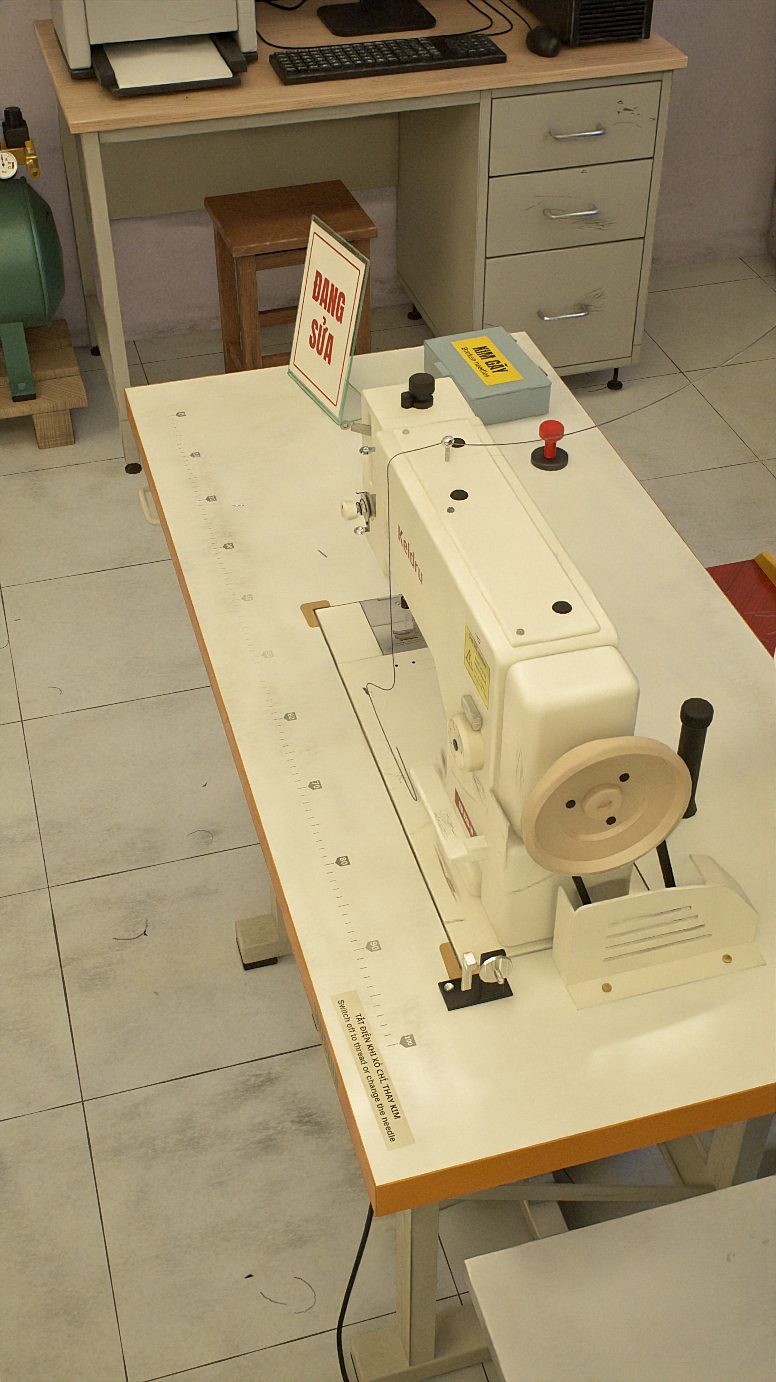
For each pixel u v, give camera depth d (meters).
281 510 1.758
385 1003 1.222
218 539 1.714
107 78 2.781
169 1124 2.016
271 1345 1.788
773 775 1.420
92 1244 1.887
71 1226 1.905
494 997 1.221
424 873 1.327
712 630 1.585
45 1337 1.797
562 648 1.144
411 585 1.345
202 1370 1.766
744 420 3.375
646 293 3.293
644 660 1.548
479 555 1.217
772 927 1.280
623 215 3.157
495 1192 1.574
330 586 1.646
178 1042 2.116
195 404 1.942
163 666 2.737
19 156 3.056
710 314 3.759
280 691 1.515
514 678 1.119
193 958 2.229
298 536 1.718
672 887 1.192
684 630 1.585
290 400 1.948
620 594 1.633
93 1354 1.781
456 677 1.253
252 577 1.659
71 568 2.965
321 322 1.897
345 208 3.132
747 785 1.410
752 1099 1.168
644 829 1.137
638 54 2.973
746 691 1.511
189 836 2.416
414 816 1.379
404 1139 1.127
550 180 3.061
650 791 1.113
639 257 3.231
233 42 2.905
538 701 1.097
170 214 3.500
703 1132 2.003
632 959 1.233
